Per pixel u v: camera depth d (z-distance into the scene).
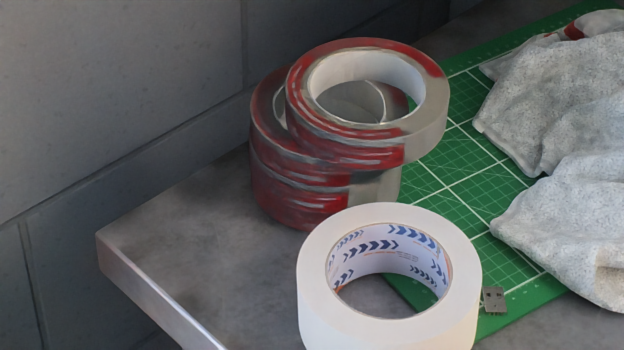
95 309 1.117
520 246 0.790
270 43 1.099
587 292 0.760
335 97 0.844
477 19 1.014
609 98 0.838
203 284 0.782
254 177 0.815
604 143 0.851
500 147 0.879
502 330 0.758
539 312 0.770
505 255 0.802
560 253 0.769
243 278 0.787
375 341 0.687
